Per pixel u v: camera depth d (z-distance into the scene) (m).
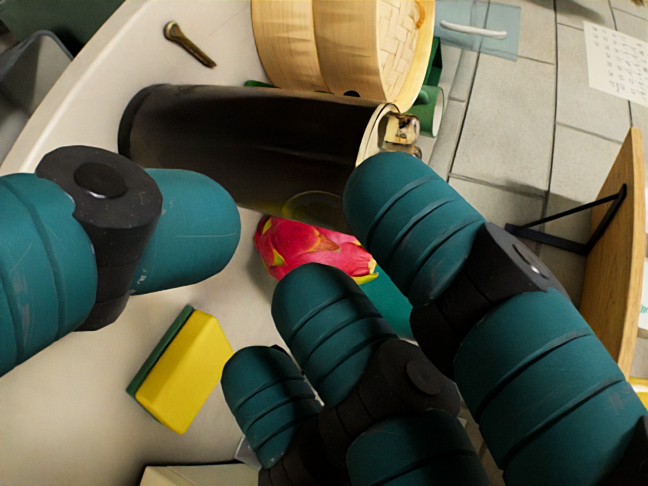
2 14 0.602
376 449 0.082
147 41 0.224
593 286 0.569
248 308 0.431
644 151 0.707
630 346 0.375
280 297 0.113
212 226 0.103
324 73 0.325
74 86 0.190
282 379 0.126
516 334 0.065
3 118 0.805
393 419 0.085
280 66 0.335
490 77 0.878
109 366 0.263
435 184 0.091
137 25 0.211
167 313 0.314
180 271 0.099
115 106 0.219
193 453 0.388
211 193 0.106
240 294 0.410
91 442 0.252
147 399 0.274
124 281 0.087
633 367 0.557
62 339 0.220
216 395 0.409
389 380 0.089
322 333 0.103
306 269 0.115
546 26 0.917
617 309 0.426
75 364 0.232
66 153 0.081
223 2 0.272
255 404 0.119
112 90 0.213
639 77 0.781
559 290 0.077
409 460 0.077
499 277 0.073
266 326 0.479
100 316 0.086
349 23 0.279
